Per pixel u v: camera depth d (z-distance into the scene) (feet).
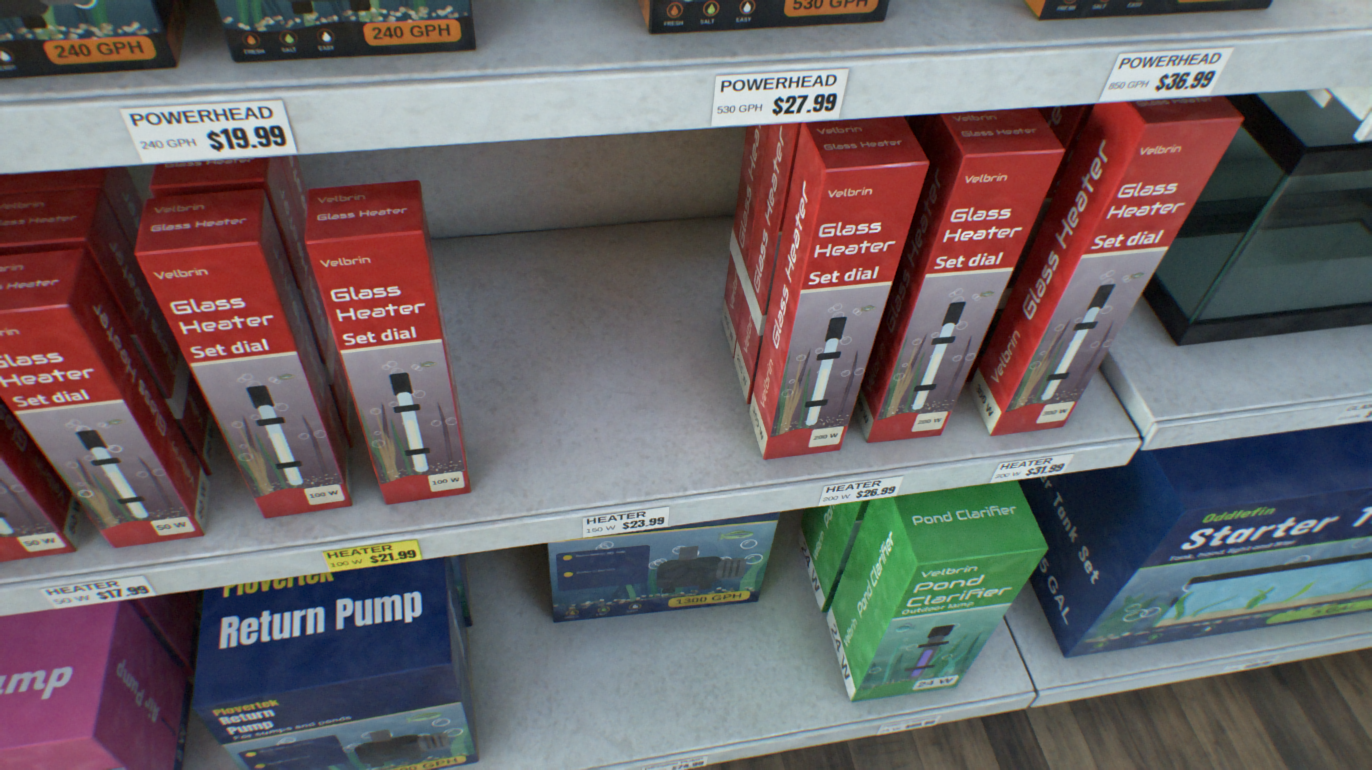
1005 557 2.760
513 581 3.648
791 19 1.637
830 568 3.464
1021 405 2.621
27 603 2.305
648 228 3.181
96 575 2.287
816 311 2.195
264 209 1.855
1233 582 3.318
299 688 2.573
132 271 2.087
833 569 3.431
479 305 2.913
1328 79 1.835
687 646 3.525
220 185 1.883
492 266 3.023
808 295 2.150
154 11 1.395
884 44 1.635
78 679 2.651
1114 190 2.061
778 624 3.603
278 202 1.980
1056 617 3.611
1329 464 2.981
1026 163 1.988
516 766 3.218
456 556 3.148
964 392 2.813
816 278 2.113
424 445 2.302
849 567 3.299
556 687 3.398
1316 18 1.786
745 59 1.586
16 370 1.851
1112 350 2.867
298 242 2.136
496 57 1.538
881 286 2.174
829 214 1.977
